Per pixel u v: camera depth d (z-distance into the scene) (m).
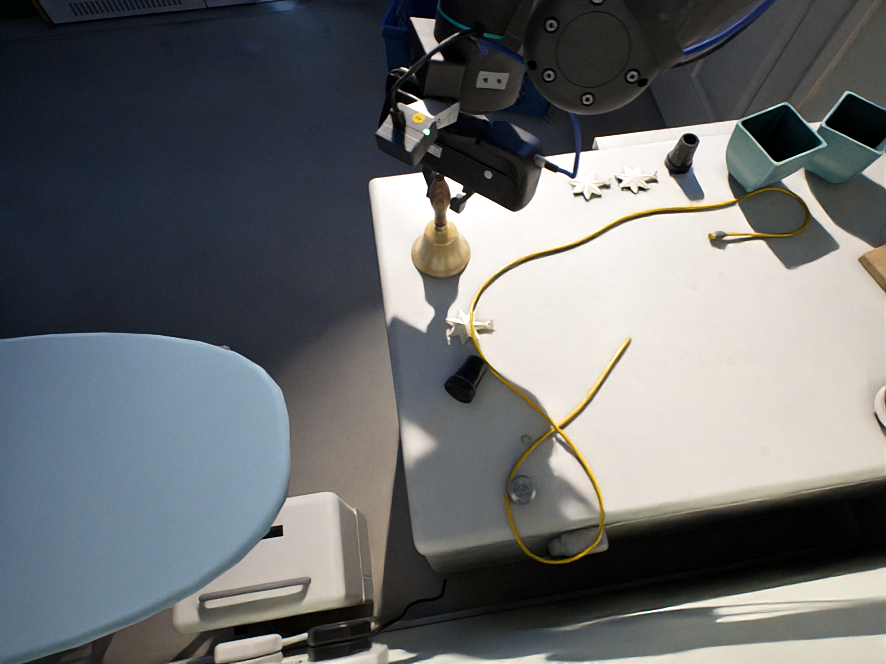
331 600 0.968
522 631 0.690
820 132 0.781
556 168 0.595
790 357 0.725
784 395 0.704
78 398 0.673
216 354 0.697
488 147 0.593
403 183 0.844
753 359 0.724
